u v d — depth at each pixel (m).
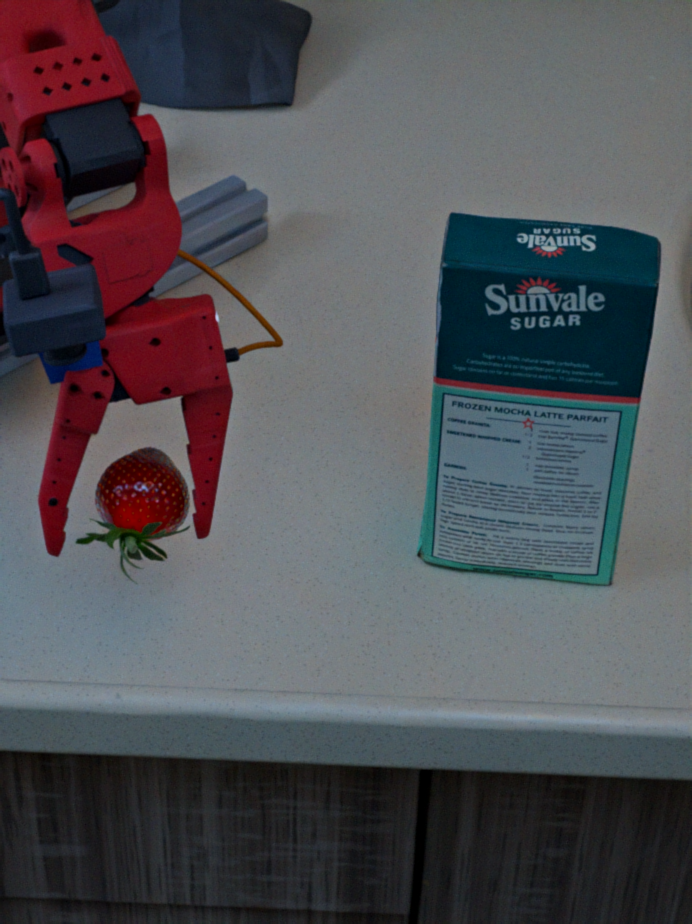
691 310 1.188
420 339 1.101
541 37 1.342
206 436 0.861
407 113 1.269
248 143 1.240
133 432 1.039
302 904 1.080
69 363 0.792
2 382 1.066
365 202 1.196
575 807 1.036
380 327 1.108
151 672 0.918
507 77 1.304
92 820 1.040
